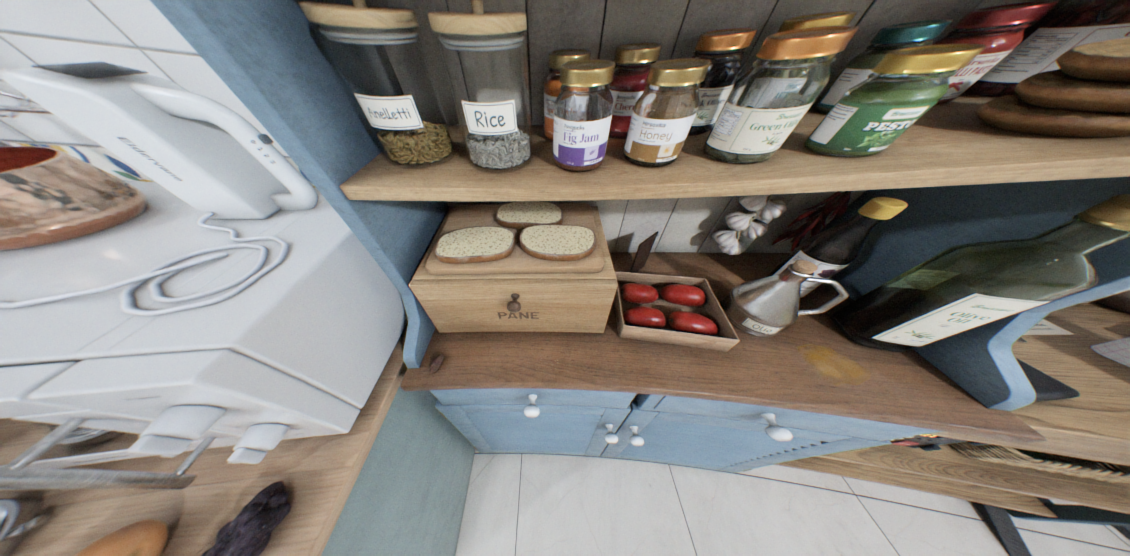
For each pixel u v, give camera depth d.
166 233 0.430
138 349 0.298
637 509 0.993
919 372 0.491
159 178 0.402
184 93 0.360
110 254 0.399
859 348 0.516
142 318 0.323
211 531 0.404
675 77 0.269
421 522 0.685
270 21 0.263
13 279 0.373
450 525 0.878
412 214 0.461
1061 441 0.561
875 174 0.291
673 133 0.297
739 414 0.541
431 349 0.519
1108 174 0.295
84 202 0.416
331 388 0.406
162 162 0.385
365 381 0.470
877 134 0.296
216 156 0.406
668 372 0.476
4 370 0.295
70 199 0.408
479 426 0.748
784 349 0.510
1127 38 0.324
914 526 1.013
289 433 0.424
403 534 0.609
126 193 0.448
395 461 0.554
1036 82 0.321
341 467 0.431
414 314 0.483
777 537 0.969
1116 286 0.387
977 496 0.992
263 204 0.446
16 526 0.423
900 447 0.884
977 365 0.462
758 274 0.640
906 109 0.281
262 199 0.446
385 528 0.544
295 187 0.437
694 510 0.996
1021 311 0.430
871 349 0.515
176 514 0.420
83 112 0.348
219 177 0.406
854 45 0.410
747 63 0.417
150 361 0.289
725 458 0.847
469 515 0.994
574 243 0.437
